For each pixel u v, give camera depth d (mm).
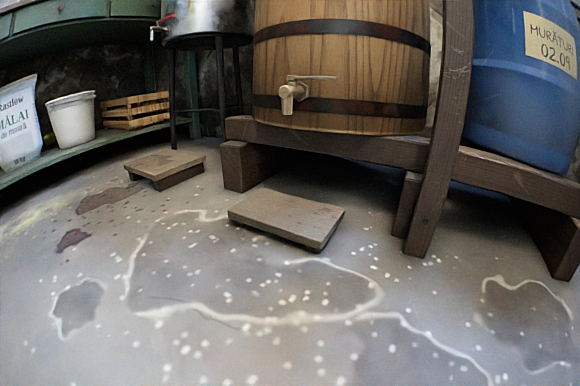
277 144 645
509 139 399
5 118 505
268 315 345
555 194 324
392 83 448
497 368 214
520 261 412
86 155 1221
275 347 295
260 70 547
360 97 455
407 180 463
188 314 335
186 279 404
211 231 544
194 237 520
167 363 255
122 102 996
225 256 468
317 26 409
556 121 294
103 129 1251
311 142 593
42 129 906
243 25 742
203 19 654
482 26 368
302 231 477
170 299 358
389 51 419
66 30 585
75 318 281
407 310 344
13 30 283
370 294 381
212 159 1035
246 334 313
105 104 1114
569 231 305
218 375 251
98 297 334
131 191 735
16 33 310
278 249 493
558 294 289
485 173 410
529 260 409
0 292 244
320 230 480
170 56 853
